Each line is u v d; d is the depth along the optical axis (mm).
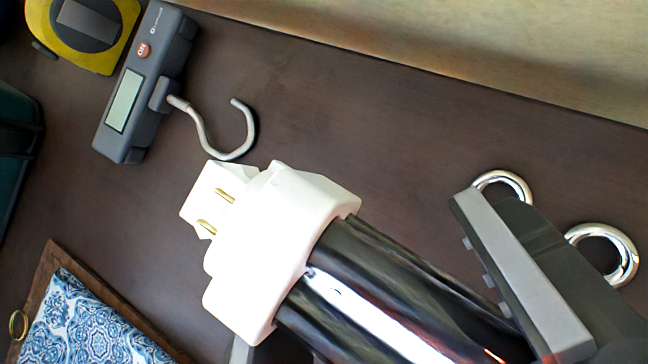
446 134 189
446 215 185
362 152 207
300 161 224
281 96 235
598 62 174
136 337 246
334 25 276
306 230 62
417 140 195
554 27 159
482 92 184
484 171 174
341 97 217
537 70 210
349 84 215
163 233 265
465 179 183
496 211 67
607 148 160
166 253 262
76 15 261
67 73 338
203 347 239
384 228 197
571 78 203
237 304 64
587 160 162
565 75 202
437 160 189
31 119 334
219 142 252
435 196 188
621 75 177
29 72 366
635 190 154
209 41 267
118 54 303
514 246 54
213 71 262
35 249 329
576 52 173
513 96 178
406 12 204
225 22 262
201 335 241
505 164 176
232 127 249
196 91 267
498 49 203
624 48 154
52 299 282
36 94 356
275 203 64
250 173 84
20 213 345
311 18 281
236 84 252
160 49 252
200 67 268
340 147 213
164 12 253
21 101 331
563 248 54
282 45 239
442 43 227
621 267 147
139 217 277
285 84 234
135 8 296
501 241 56
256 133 240
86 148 314
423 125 194
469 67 249
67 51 272
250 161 239
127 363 248
